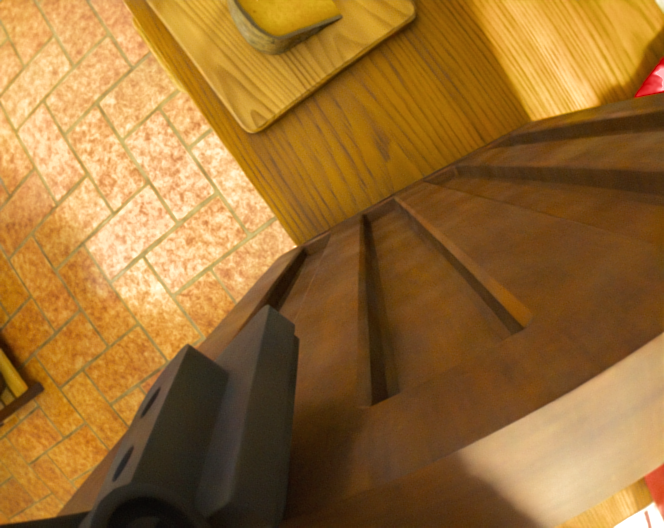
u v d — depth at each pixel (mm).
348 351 96
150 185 1297
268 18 311
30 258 1362
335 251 243
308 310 150
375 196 380
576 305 61
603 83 349
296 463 63
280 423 51
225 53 345
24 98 1258
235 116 356
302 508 51
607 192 125
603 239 76
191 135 1262
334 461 58
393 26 335
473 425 50
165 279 1348
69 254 1352
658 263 57
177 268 1339
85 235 1335
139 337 1390
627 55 342
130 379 1422
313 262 325
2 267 1375
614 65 345
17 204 1328
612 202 118
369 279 165
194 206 1301
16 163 1301
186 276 1342
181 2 338
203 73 350
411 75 359
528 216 116
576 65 348
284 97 350
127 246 1335
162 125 1260
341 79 363
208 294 1349
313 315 140
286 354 64
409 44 354
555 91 354
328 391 82
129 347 1399
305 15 323
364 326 109
